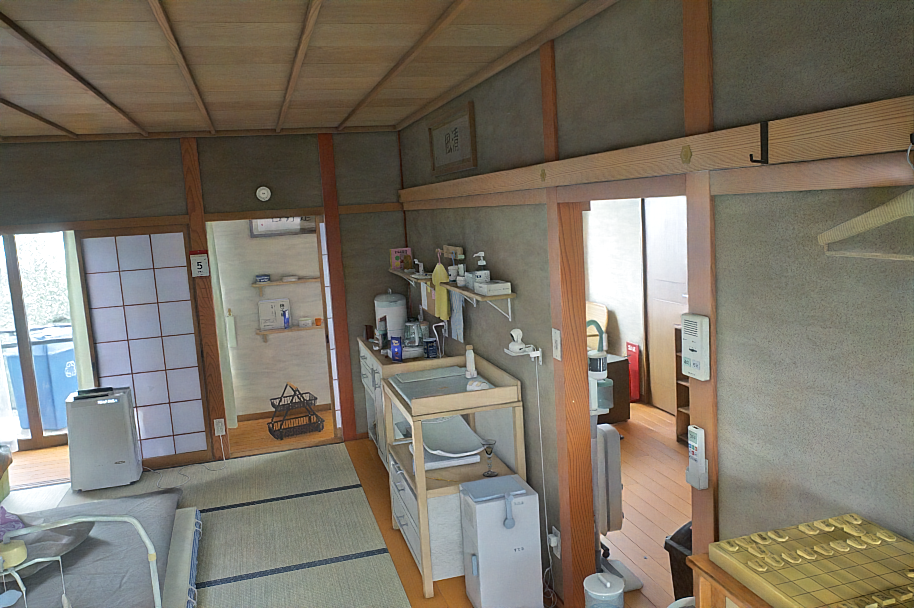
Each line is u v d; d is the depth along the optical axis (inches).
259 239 243.60
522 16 96.92
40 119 156.71
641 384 243.17
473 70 133.81
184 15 86.75
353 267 215.90
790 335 63.53
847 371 57.67
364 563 143.57
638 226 235.25
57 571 133.67
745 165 64.48
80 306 222.05
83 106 147.40
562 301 109.84
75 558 138.53
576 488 114.15
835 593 44.65
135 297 201.34
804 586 45.63
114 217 196.32
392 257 209.07
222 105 157.08
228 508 174.93
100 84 125.69
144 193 197.72
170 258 202.73
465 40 108.94
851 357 57.14
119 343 201.54
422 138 187.74
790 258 62.62
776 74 62.14
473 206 148.80
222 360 236.79
